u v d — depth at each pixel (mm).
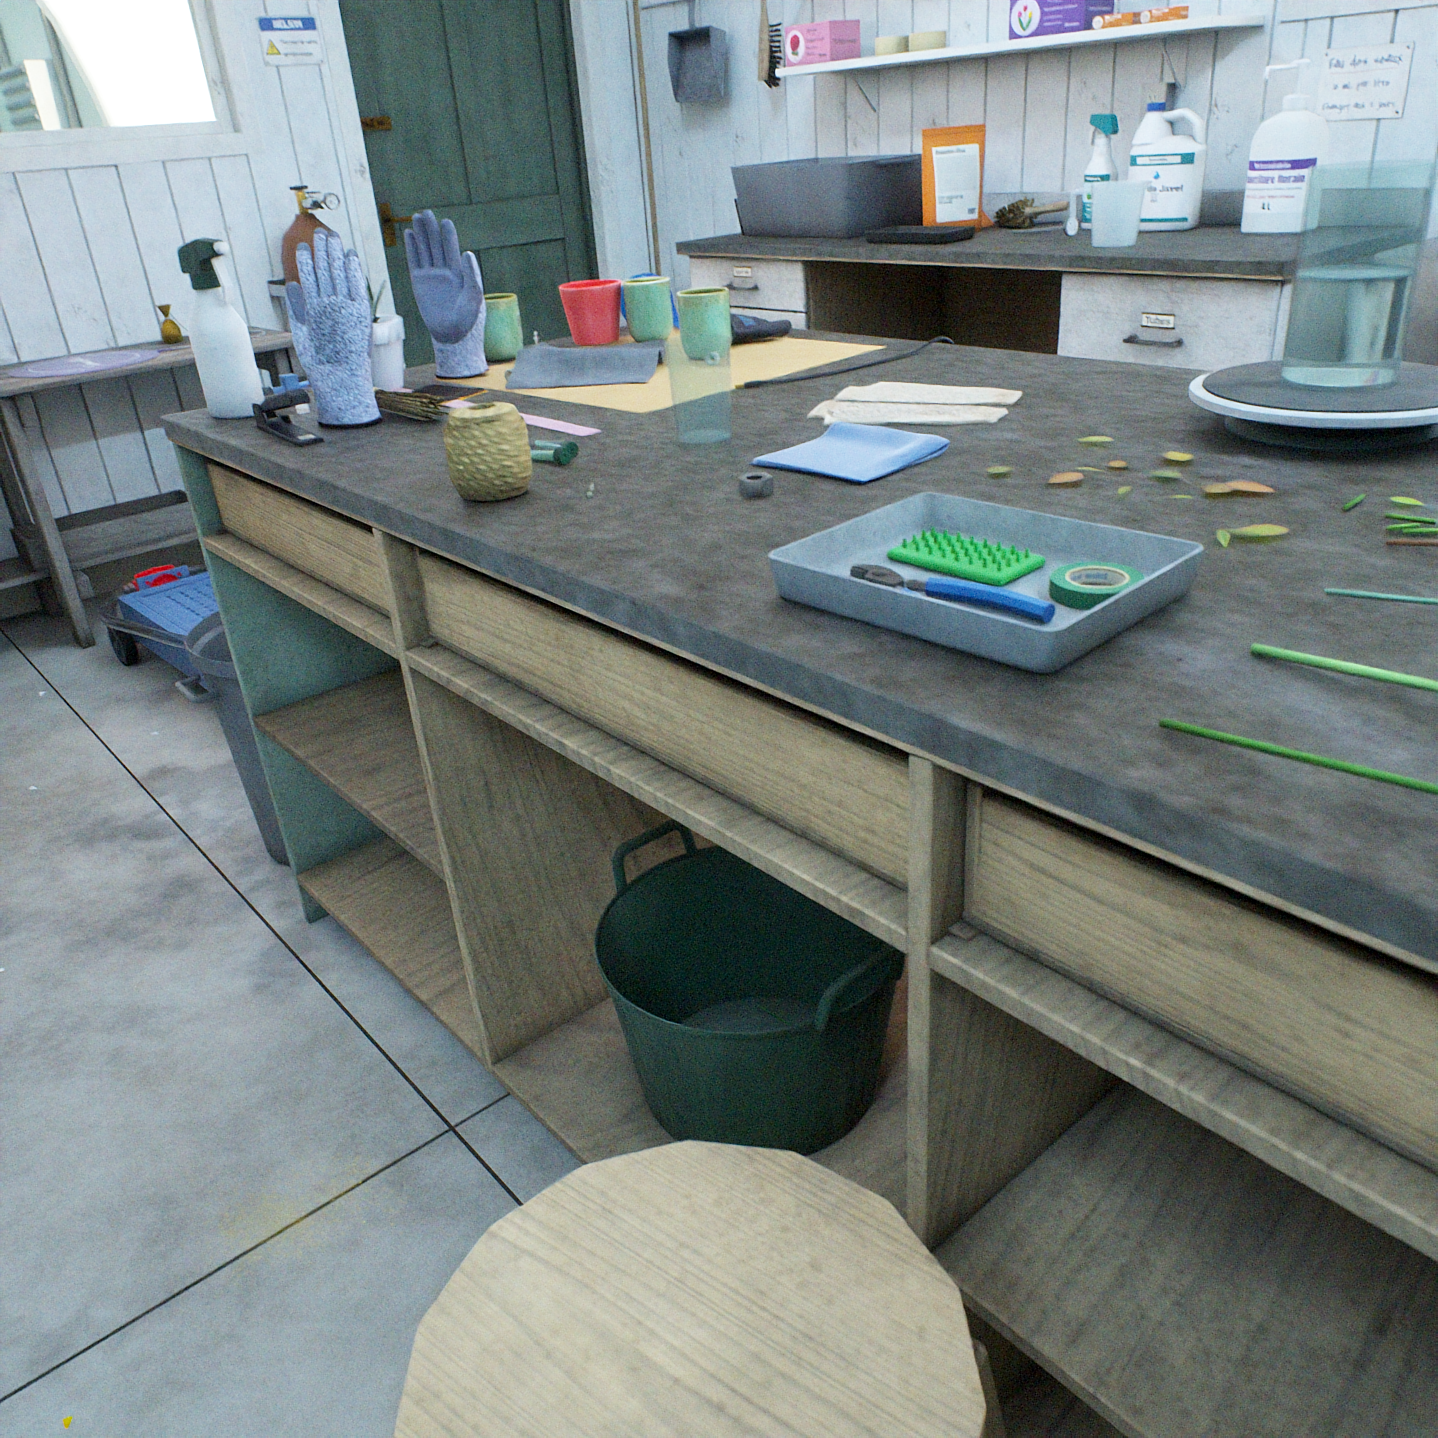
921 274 3679
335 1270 1456
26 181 3394
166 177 3632
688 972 1641
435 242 1748
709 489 1181
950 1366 636
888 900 843
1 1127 1716
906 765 798
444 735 1394
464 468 1175
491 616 1199
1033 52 3280
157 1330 1399
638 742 1061
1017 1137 978
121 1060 1827
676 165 4523
